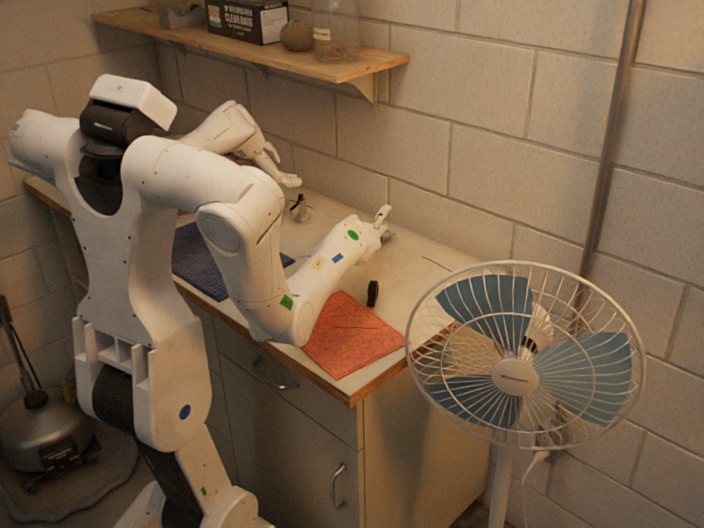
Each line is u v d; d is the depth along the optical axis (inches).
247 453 72.35
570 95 53.33
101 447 88.13
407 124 66.91
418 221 71.19
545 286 62.51
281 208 38.62
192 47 88.82
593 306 59.56
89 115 39.90
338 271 51.23
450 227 68.22
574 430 66.99
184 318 44.70
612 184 53.70
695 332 53.61
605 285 57.84
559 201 57.83
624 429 62.48
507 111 58.03
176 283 64.67
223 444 76.40
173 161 36.89
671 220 51.38
